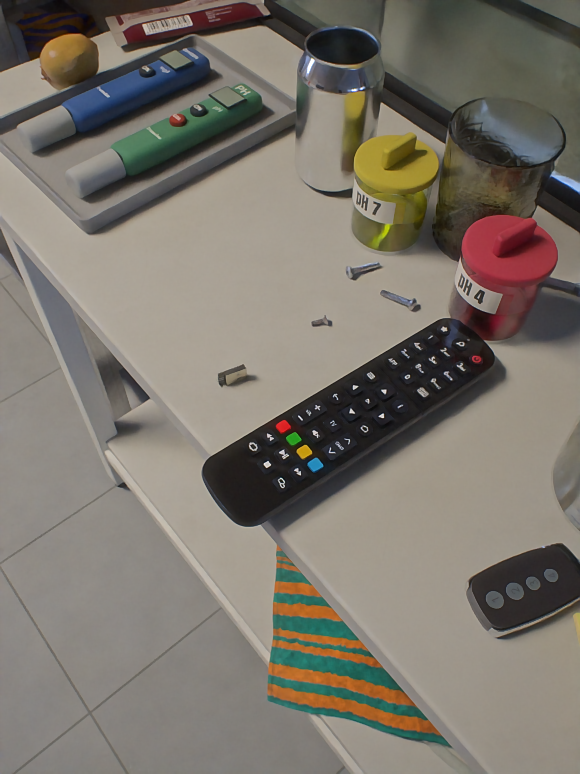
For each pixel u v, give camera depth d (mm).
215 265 534
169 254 540
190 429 451
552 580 384
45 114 635
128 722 1040
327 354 487
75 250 541
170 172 592
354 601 388
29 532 1210
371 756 868
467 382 452
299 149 562
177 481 1082
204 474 411
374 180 489
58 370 1409
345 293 520
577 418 459
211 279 526
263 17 734
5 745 1021
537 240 457
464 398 467
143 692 1065
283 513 418
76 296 514
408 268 536
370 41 519
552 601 377
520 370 481
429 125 631
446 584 394
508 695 361
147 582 1162
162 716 1046
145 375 474
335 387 448
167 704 1055
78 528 1215
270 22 728
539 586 382
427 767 862
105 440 1118
